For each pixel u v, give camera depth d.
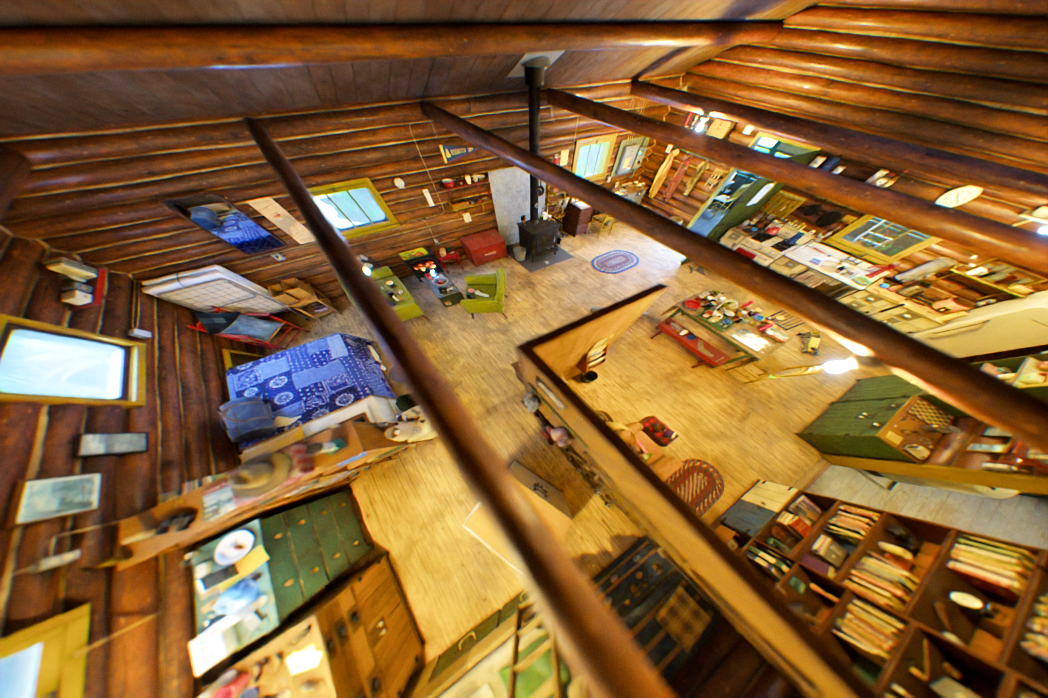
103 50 1.149
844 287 3.613
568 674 1.578
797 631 0.631
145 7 1.097
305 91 1.936
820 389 3.310
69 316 1.926
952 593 1.243
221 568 1.518
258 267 3.071
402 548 2.271
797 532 1.982
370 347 3.330
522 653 1.641
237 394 2.402
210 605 1.424
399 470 2.631
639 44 2.206
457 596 2.103
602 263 4.697
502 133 3.090
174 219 2.353
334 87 1.973
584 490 2.588
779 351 3.647
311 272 3.451
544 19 1.785
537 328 3.773
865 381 3.229
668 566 1.883
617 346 3.622
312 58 1.443
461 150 3.020
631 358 3.510
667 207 5.035
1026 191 1.864
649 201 5.238
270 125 2.135
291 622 1.647
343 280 0.994
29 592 1.104
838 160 2.952
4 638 0.992
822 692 0.821
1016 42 1.981
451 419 0.686
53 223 2.030
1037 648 0.967
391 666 1.637
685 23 2.266
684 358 3.533
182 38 1.214
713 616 1.699
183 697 1.228
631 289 4.320
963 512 2.549
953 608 1.228
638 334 3.758
